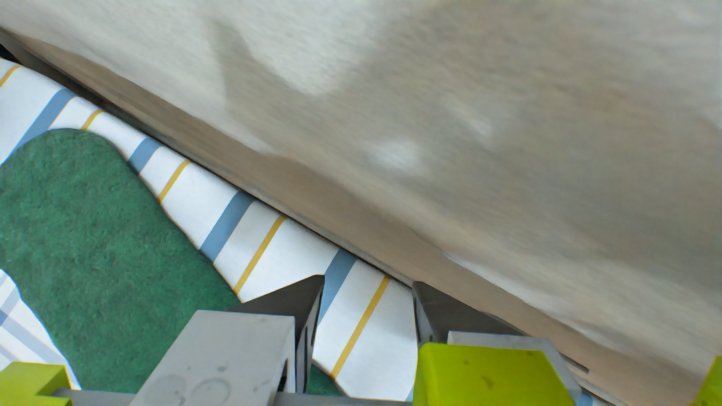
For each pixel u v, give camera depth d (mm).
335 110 119
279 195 698
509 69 59
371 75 85
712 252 77
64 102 238
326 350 200
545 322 320
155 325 197
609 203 81
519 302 293
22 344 208
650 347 189
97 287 203
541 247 135
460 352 64
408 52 70
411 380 195
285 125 173
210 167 988
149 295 201
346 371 197
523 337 84
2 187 219
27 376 79
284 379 80
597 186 77
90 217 213
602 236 98
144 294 201
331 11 71
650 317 142
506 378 59
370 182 187
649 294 119
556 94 59
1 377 79
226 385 67
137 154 228
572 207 92
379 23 66
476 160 97
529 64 56
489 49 58
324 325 203
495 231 147
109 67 321
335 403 69
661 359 202
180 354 73
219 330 80
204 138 453
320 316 204
